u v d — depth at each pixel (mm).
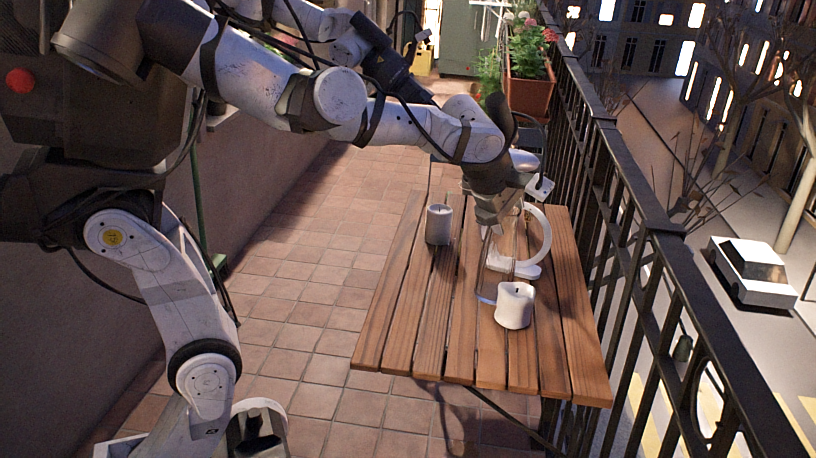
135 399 1947
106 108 878
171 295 1100
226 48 755
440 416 1957
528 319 1171
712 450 677
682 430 755
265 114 807
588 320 1211
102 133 898
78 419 1748
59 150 983
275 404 1723
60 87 858
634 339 1015
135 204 1016
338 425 1897
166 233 1177
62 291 1610
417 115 906
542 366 1073
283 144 3297
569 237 1539
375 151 4195
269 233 3017
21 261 1449
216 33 749
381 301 1229
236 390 2009
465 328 1162
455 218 1601
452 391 2066
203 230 2253
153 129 918
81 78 843
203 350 1166
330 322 2378
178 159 931
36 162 956
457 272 1355
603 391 1024
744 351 676
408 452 1815
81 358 1727
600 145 1440
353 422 1911
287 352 2199
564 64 2353
